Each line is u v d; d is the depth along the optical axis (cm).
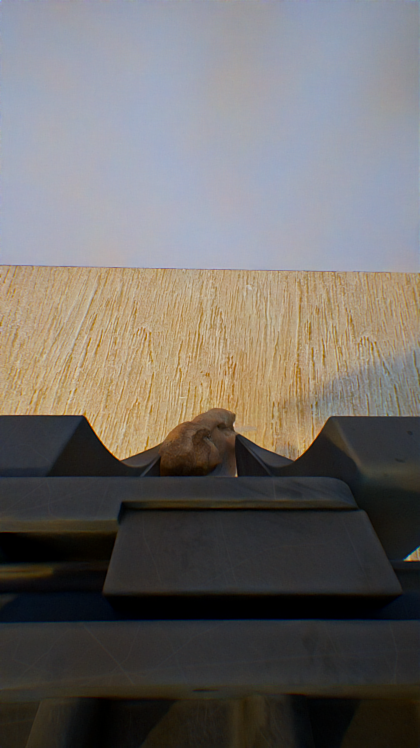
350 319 39.7
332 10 19.2
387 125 25.2
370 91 23.0
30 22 20.5
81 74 23.0
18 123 26.6
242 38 20.6
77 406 36.0
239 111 24.7
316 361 37.3
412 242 37.2
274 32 20.3
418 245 37.6
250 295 42.0
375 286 41.8
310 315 40.2
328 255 40.1
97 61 22.2
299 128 25.7
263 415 34.7
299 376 36.5
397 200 31.8
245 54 21.4
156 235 38.3
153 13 19.8
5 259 44.7
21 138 27.8
